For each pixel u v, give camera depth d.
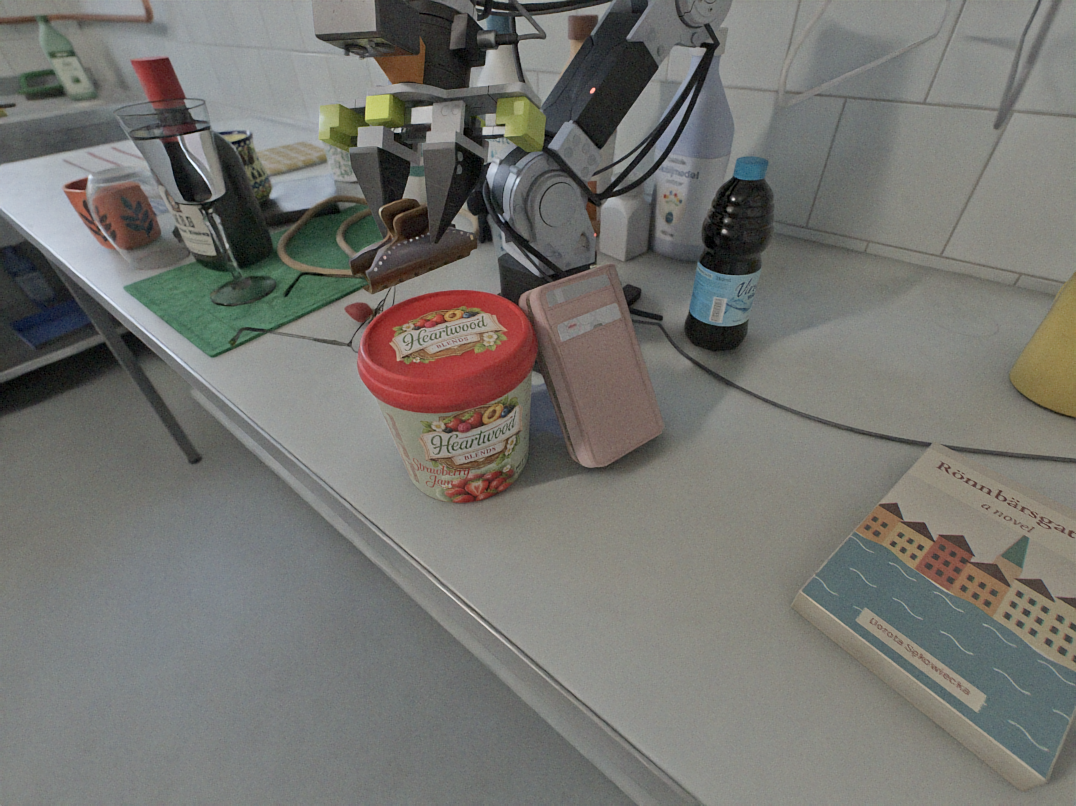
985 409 0.409
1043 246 0.532
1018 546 0.294
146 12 1.444
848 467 0.367
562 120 0.420
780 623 0.282
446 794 0.951
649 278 0.602
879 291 0.560
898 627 0.261
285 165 0.997
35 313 1.935
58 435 1.763
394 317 0.336
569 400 0.343
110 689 1.115
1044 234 0.527
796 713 0.248
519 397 0.317
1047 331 0.395
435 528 0.339
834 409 0.415
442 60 0.323
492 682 1.099
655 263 0.632
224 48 1.363
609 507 0.347
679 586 0.301
